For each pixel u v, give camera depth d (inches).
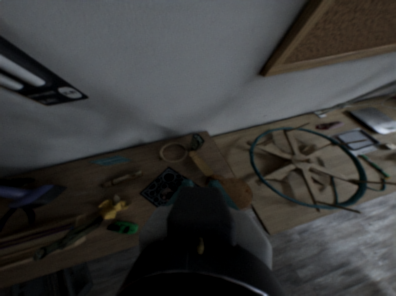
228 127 18.68
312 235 37.02
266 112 16.28
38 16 3.15
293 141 17.72
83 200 11.83
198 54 5.39
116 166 13.46
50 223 10.95
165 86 6.77
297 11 4.71
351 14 5.02
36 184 12.68
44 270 9.44
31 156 10.86
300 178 16.72
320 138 19.73
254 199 15.56
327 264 33.83
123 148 15.38
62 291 32.34
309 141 19.50
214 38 4.89
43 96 3.74
